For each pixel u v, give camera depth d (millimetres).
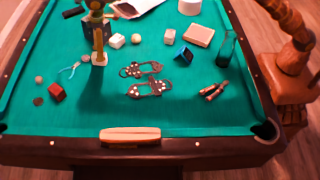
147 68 1175
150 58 1220
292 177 1571
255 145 887
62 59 1196
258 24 2762
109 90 1079
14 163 961
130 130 849
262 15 2908
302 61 1201
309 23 2911
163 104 1043
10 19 2501
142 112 1012
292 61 1230
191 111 1025
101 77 1127
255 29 2688
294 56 1221
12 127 886
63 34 1328
